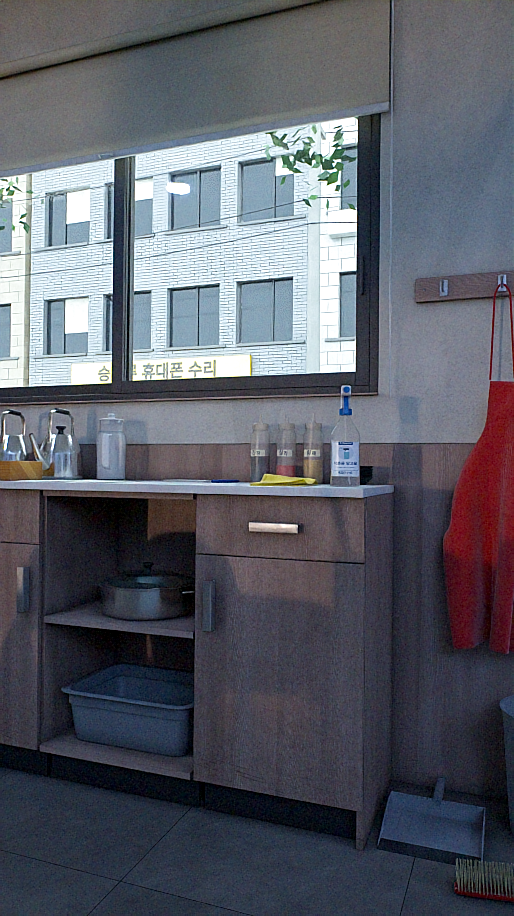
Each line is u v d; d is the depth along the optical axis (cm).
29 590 200.6
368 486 184.3
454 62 201.1
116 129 240.0
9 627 203.0
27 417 254.3
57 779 203.0
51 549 203.4
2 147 257.7
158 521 232.6
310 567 170.4
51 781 201.6
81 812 183.7
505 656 194.1
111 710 197.2
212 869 158.3
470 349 198.6
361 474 196.2
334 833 173.5
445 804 182.3
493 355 196.3
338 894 149.4
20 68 251.6
